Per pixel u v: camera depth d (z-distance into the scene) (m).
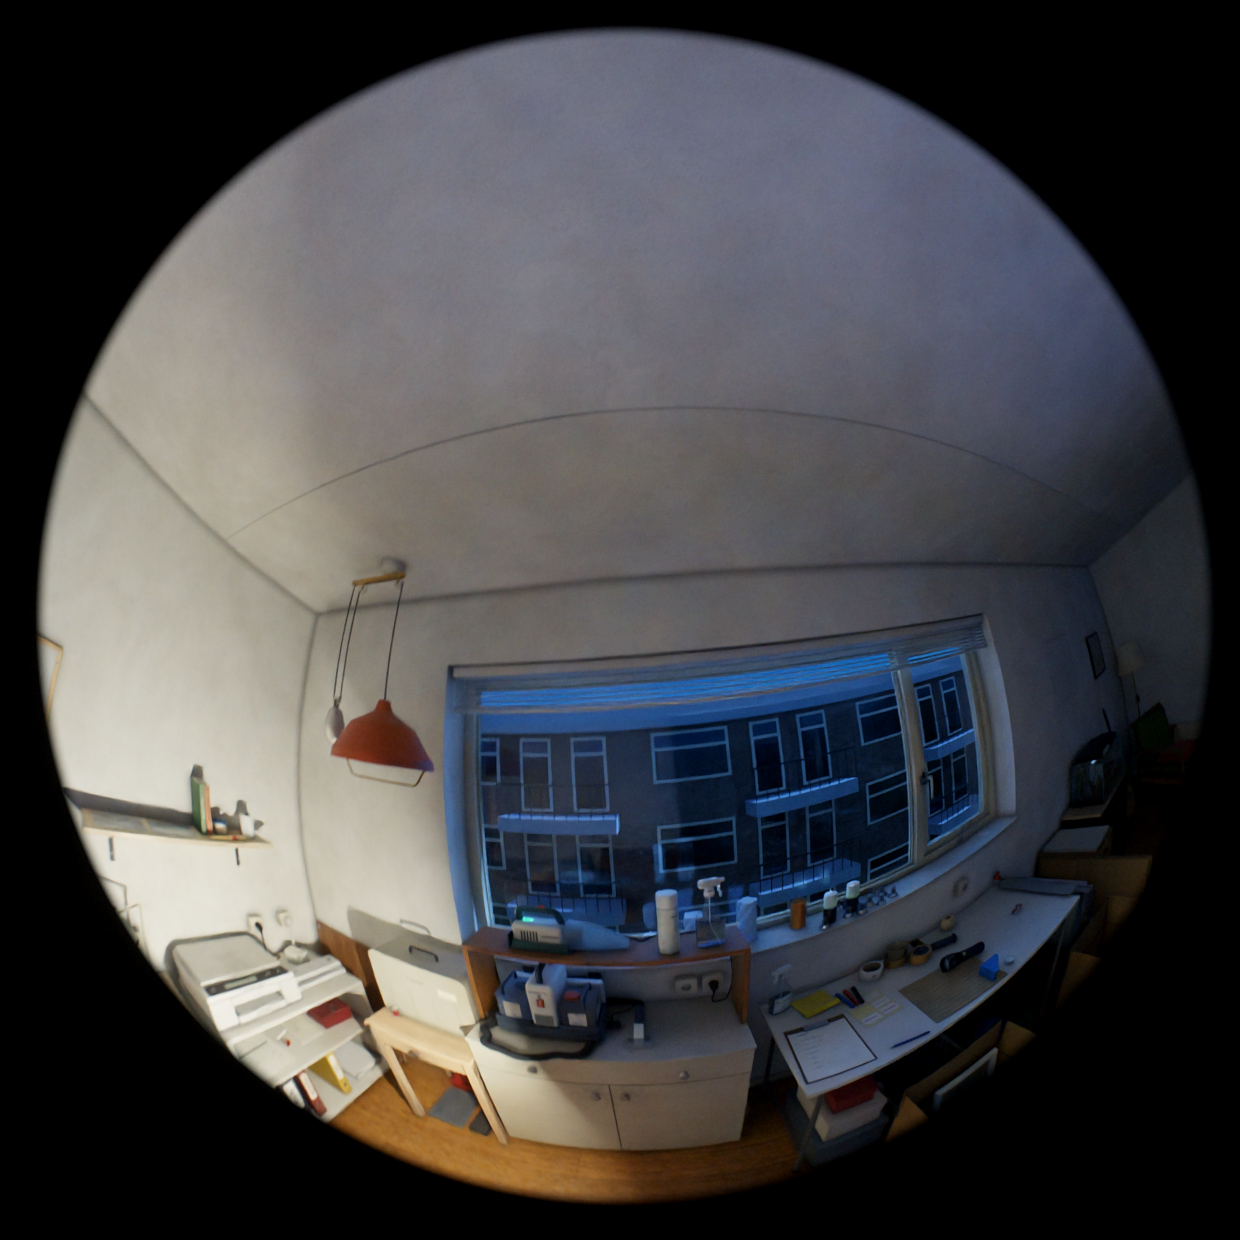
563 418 0.773
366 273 0.301
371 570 1.251
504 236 0.332
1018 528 1.066
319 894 0.891
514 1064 0.378
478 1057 0.377
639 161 0.207
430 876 1.016
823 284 0.410
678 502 1.086
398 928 0.884
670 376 0.679
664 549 1.320
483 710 1.344
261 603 1.088
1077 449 0.440
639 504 1.087
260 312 0.227
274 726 1.081
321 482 0.773
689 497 1.066
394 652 1.417
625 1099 0.287
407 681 1.360
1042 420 0.452
